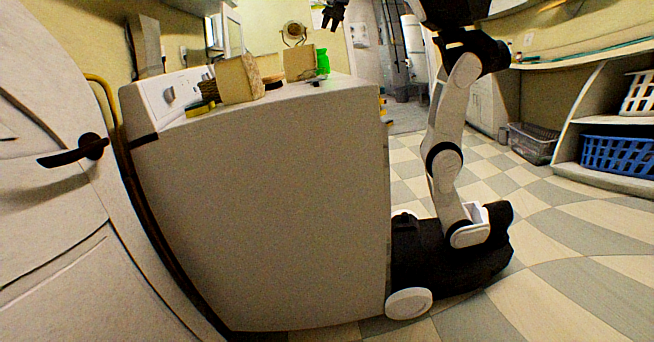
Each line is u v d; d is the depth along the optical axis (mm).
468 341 664
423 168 2086
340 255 744
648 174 1148
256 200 646
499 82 2038
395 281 893
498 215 855
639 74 1111
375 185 665
